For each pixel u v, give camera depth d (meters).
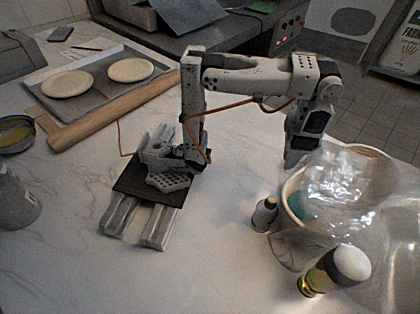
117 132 0.605
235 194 0.487
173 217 0.416
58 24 1.097
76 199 0.472
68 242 0.414
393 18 2.459
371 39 2.499
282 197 0.396
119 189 0.435
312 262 0.399
